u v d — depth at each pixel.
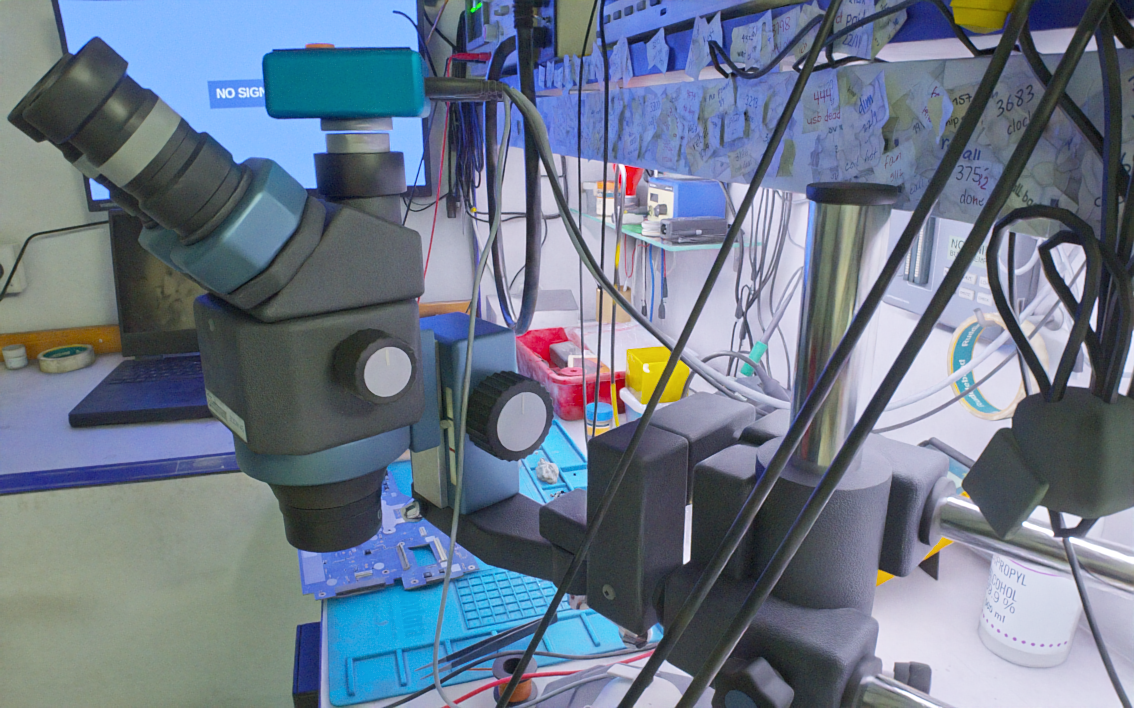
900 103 0.321
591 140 0.724
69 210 1.269
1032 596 0.539
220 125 1.232
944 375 0.744
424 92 0.350
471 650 0.571
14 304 1.284
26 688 0.949
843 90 0.356
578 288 1.529
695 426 0.385
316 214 0.325
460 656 0.567
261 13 1.187
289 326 0.329
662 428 0.384
